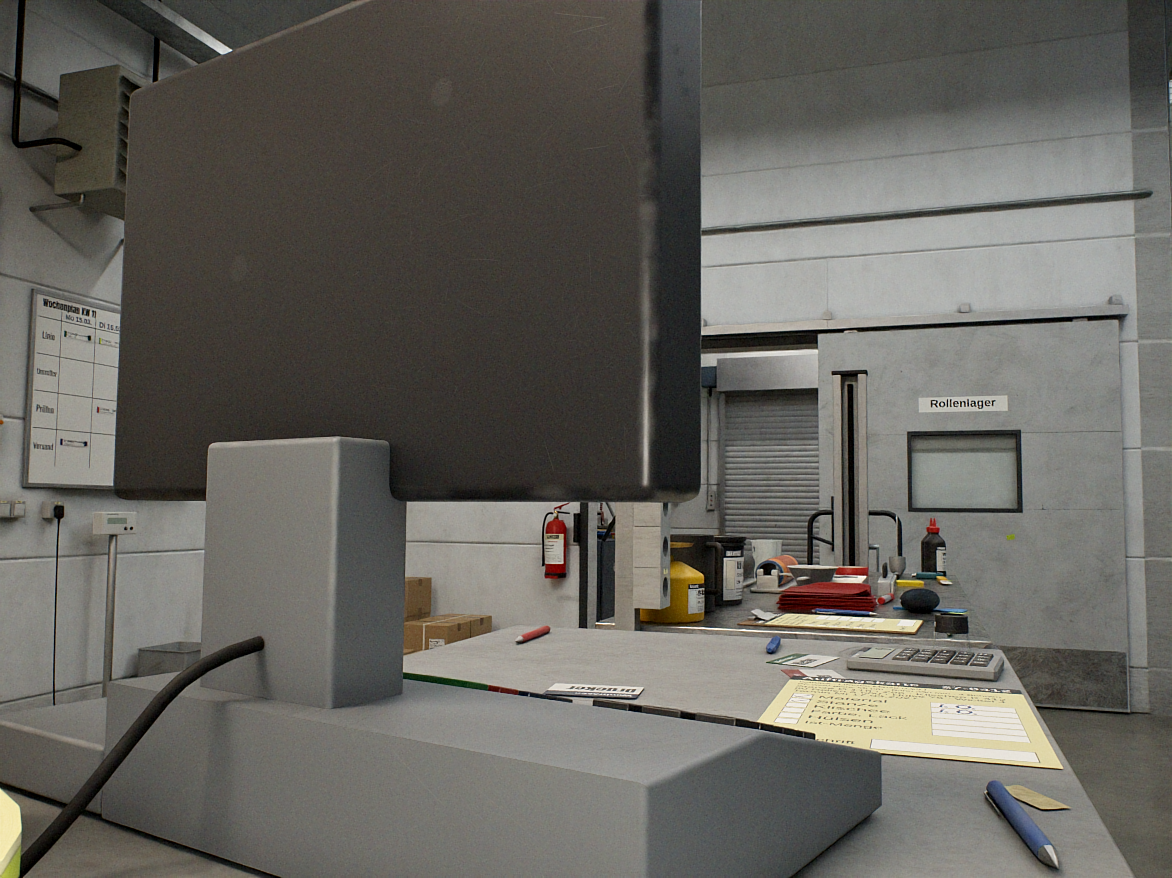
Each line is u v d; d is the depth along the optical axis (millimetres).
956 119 6105
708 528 13907
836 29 6389
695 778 361
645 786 333
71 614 4635
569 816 348
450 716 437
